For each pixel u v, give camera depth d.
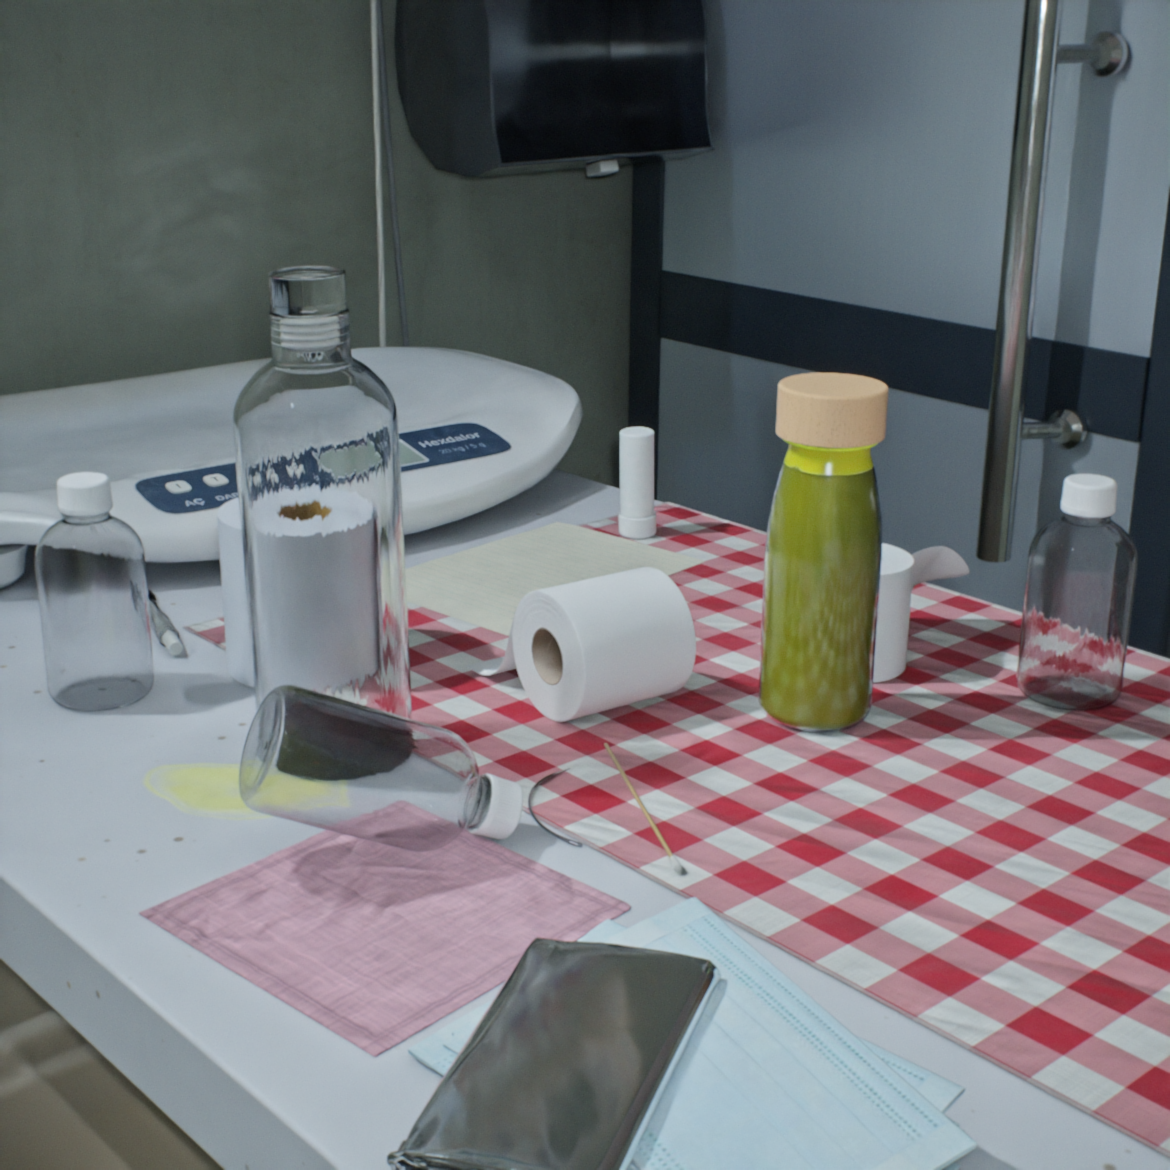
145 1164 0.856
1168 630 1.573
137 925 0.789
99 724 0.999
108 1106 0.877
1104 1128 0.656
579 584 0.999
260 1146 0.678
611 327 2.073
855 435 0.933
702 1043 0.648
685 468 1.999
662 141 1.869
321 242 1.773
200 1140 0.721
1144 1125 0.656
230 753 0.964
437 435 1.401
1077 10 1.507
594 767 0.948
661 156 1.792
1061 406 1.601
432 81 1.686
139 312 1.657
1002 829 0.883
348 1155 0.637
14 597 1.200
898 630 1.062
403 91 1.723
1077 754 0.970
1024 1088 0.679
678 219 1.922
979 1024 0.718
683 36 1.814
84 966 0.777
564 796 0.914
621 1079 0.625
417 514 1.297
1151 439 1.538
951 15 1.603
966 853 0.859
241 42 1.657
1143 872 0.842
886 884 0.829
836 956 0.767
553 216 1.970
